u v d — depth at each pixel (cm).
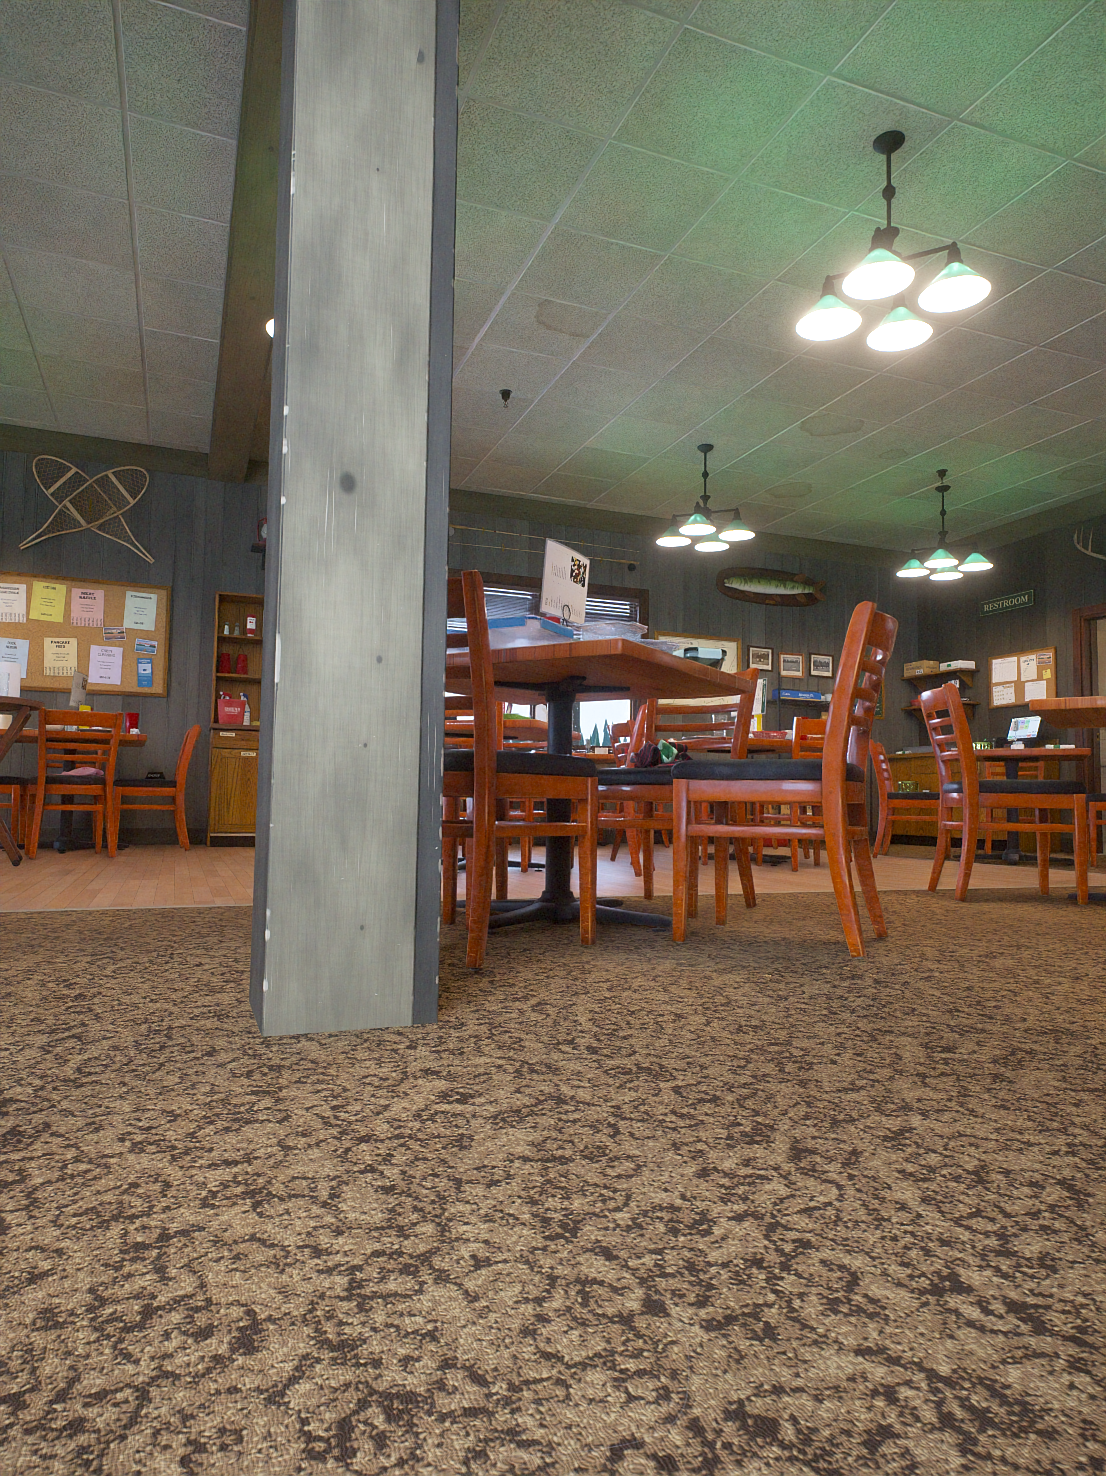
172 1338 62.1
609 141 388.9
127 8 329.0
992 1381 59.0
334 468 149.4
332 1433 53.1
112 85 364.0
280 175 170.5
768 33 334.4
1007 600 887.1
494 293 504.4
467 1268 71.7
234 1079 118.9
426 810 152.1
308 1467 50.4
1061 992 185.1
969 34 334.4
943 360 572.8
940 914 318.4
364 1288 68.6
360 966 146.2
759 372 591.1
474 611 201.5
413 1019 149.3
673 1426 54.1
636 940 245.1
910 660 990.4
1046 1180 90.9
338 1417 54.4
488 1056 131.1
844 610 963.1
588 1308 66.3
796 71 351.3
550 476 783.3
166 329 549.7
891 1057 134.2
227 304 480.8
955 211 431.5
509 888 389.4
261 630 749.5
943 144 388.7
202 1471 50.1
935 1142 100.5
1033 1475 50.9
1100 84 356.8
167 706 722.2
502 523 831.9
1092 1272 73.1
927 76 353.2
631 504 852.5
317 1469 50.3
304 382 148.5
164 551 728.3
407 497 153.5
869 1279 71.1
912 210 430.9
